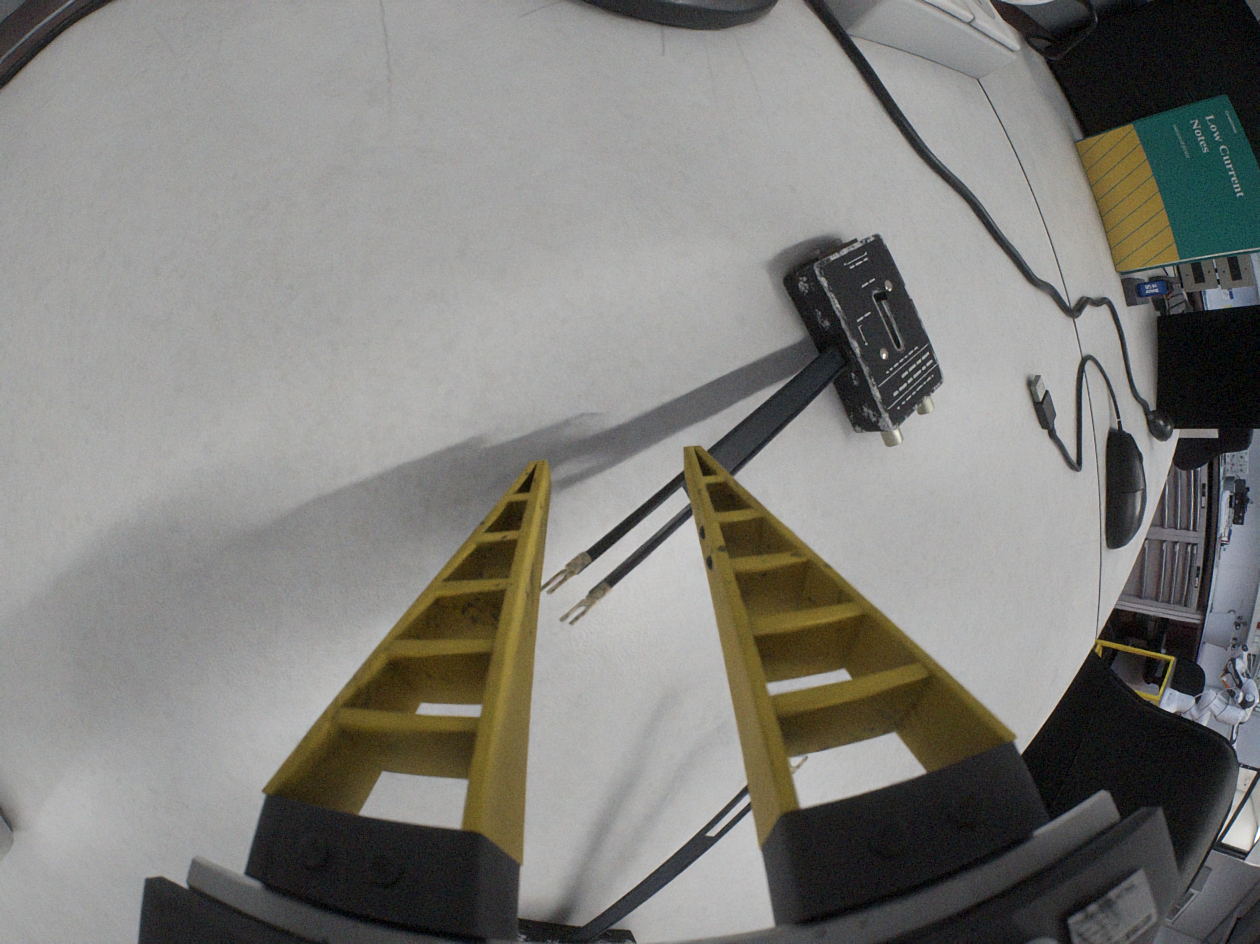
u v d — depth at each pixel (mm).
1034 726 276
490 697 57
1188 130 178
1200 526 1557
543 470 108
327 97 109
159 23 70
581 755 147
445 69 122
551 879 143
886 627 60
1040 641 261
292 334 114
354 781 55
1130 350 352
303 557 117
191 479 103
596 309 144
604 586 103
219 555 107
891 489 189
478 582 77
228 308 105
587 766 147
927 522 199
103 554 90
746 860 174
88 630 85
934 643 207
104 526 90
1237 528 1572
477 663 65
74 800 70
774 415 138
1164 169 232
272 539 113
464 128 127
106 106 69
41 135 54
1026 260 243
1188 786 197
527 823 140
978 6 166
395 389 125
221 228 101
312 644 118
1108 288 325
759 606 81
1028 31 385
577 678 146
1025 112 274
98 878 65
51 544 79
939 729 52
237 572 109
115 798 81
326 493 119
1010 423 227
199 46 83
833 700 53
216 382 105
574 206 140
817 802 186
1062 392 259
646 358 150
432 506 130
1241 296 1190
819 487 175
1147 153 244
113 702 87
